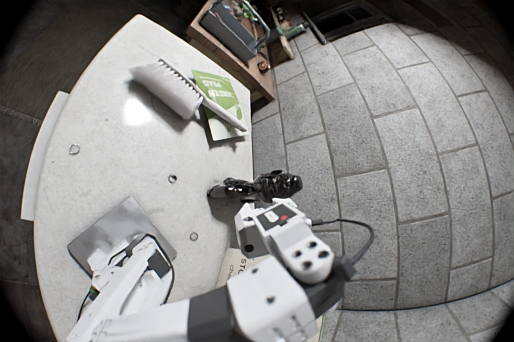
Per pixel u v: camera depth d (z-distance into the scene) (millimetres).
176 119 345
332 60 668
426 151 366
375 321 290
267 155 826
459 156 270
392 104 465
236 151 521
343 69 623
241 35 638
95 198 169
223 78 485
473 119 219
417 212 360
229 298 55
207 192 378
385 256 397
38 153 87
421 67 368
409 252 344
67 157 131
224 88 447
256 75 729
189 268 288
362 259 447
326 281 56
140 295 92
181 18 1286
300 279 60
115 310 51
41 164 92
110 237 167
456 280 180
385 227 425
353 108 576
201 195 369
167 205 289
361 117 549
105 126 197
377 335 225
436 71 320
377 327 259
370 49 532
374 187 481
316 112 688
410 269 322
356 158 543
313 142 674
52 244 82
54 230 92
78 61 434
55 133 110
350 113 582
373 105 519
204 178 388
